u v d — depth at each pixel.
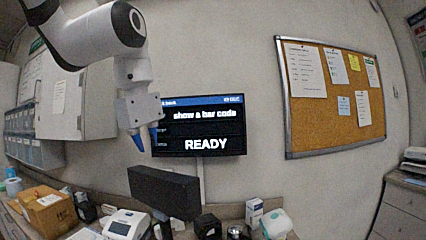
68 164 0.722
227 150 0.586
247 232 0.513
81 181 0.711
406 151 0.458
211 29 0.682
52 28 0.132
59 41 0.154
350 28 0.620
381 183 0.562
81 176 0.711
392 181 0.458
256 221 0.529
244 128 0.585
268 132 0.647
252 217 0.525
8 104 0.699
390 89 0.578
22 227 0.220
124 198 0.666
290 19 0.654
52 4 0.108
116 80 0.271
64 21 0.154
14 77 0.751
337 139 0.604
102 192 0.697
